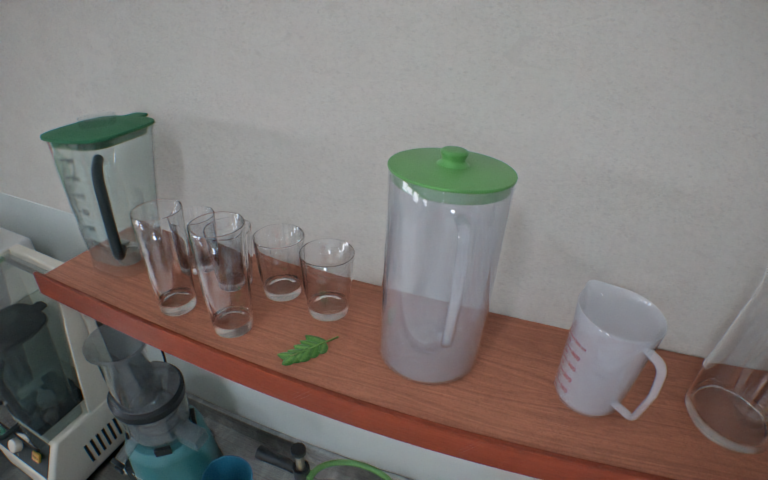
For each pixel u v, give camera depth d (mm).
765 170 387
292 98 548
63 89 694
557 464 368
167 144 661
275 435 931
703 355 507
